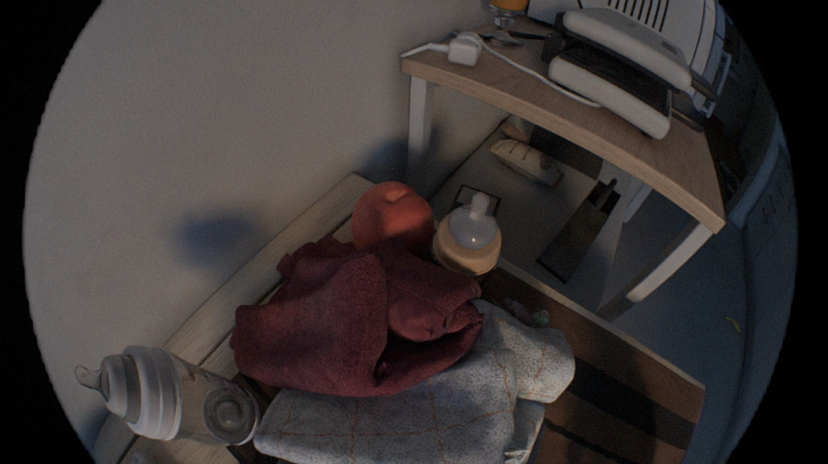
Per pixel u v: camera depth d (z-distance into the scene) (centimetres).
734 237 138.1
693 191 24.3
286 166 31.1
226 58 19.0
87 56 8.3
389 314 20.8
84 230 14.3
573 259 53.9
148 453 18.2
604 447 21.7
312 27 23.8
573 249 52.9
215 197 25.2
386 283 21.9
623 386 25.3
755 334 82.0
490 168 77.8
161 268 22.8
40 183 8.4
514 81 33.6
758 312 87.0
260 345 25.2
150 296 22.6
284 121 27.7
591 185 76.5
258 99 23.8
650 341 101.1
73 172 11.8
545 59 35.2
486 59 37.3
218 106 20.9
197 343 26.5
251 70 21.6
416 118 42.2
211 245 27.3
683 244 27.8
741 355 89.0
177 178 20.8
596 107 31.9
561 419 23.8
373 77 34.8
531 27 51.2
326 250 31.4
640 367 26.3
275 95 25.1
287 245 34.2
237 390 20.1
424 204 29.4
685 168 26.6
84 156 12.3
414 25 34.9
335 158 37.3
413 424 17.4
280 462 17.2
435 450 15.4
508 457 15.1
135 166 16.9
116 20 8.9
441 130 58.7
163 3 11.7
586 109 31.2
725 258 127.2
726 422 68.7
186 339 26.6
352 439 16.1
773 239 87.7
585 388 25.5
